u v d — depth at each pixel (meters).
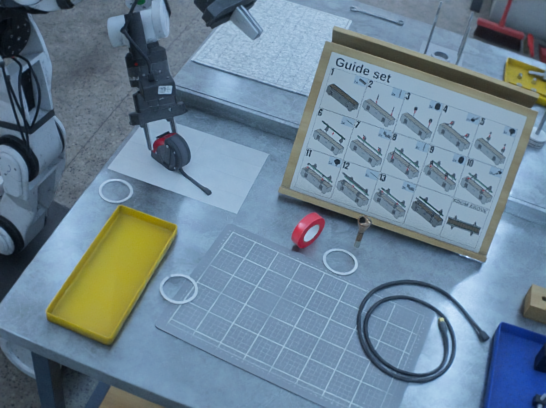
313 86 1.534
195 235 1.472
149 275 1.356
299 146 1.561
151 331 1.291
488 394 1.268
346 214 1.554
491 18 4.155
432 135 1.504
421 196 1.531
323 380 1.270
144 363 1.240
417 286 1.465
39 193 2.095
